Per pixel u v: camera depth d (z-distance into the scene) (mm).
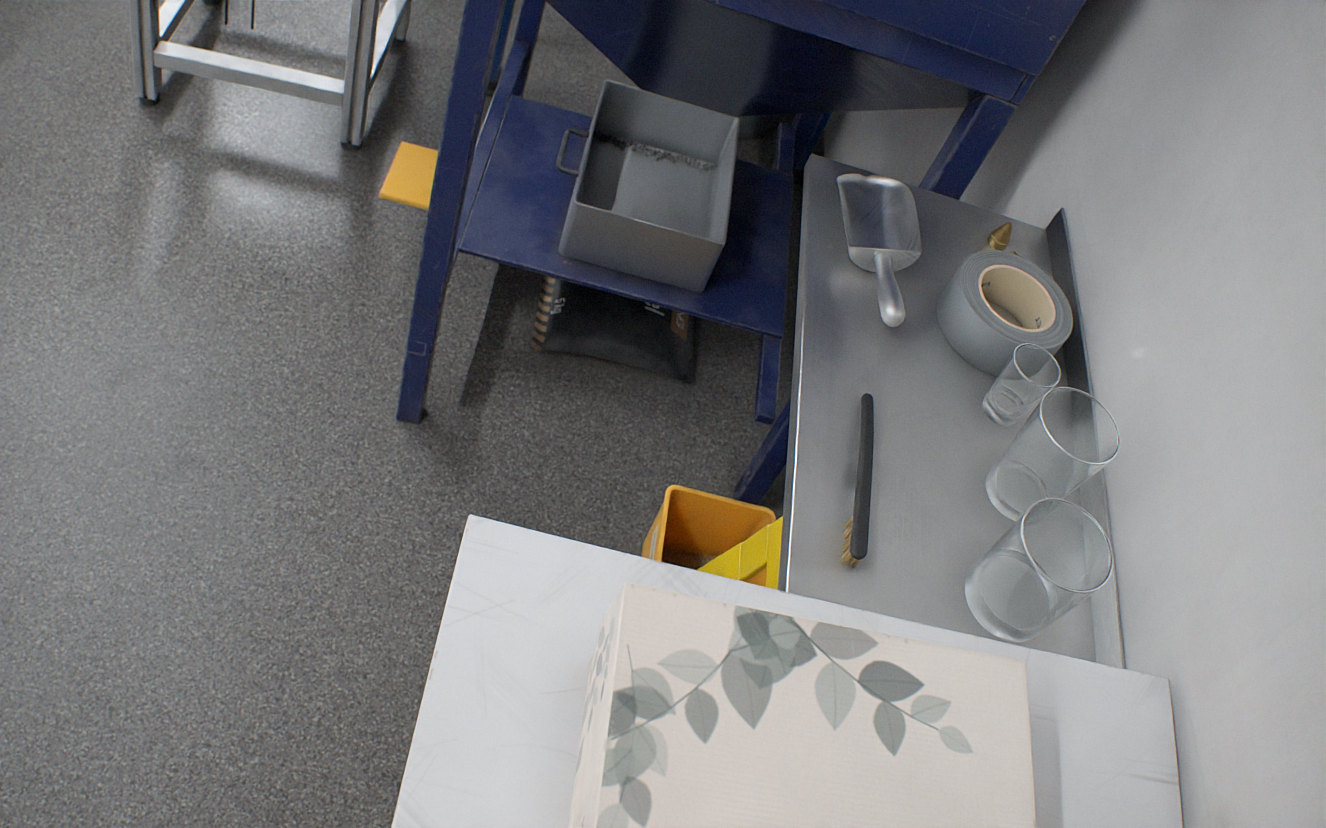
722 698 584
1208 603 781
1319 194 758
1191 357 884
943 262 1132
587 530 1792
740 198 2004
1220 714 732
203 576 1587
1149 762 739
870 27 1146
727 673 592
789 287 2210
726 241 1932
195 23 2242
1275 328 780
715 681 588
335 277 1952
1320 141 767
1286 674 677
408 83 2282
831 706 596
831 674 607
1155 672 822
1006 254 1087
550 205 1878
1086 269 1105
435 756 629
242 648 1543
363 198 2072
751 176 2047
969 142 1244
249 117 2122
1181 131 975
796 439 954
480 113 1324
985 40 1118
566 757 647
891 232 1119
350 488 1729
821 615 744
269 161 2069
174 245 1906
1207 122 933
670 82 1553
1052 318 1050
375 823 1454
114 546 1575
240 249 1936
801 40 1192
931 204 1181
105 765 1400
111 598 1531
